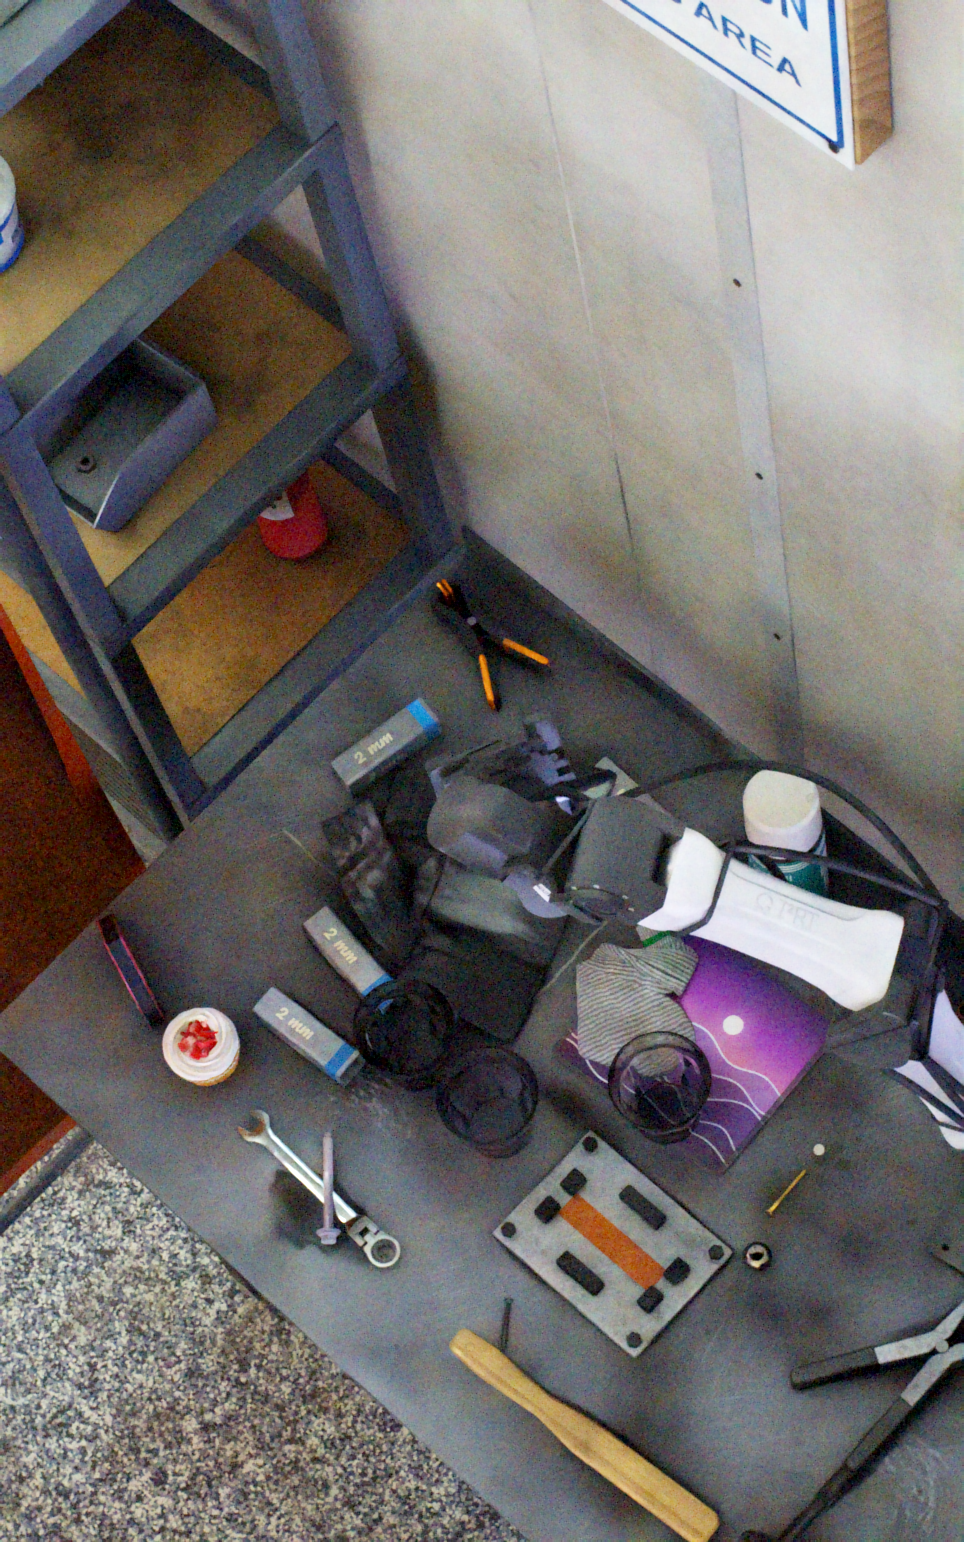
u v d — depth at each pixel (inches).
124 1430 145.06
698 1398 108.18
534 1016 114.43
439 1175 112.52
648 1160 111.78
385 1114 113.67
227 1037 113.75
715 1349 108.79
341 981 115.88
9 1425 145.80
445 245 116.61
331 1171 112.54
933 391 95.68
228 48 113.55
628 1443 107.86
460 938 115.22
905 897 114.31
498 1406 108.94
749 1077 112.41
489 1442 108.48
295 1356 145.50
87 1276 148.24
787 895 94.19
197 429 123.83
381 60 107.87
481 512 137.17
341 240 116.76
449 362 125.86
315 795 118.94
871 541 107.91
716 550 119.59
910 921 95.02
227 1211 112.95
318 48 111.20
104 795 121.94
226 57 113.40
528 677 119.76
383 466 142.64
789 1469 106.80
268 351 125.84
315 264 128.87
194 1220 112.97
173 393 125.44
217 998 116.22
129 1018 116.33
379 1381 109.81
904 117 84.36
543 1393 107.34
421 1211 112.07
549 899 94.14
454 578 120.90
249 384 125.34
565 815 94.59
